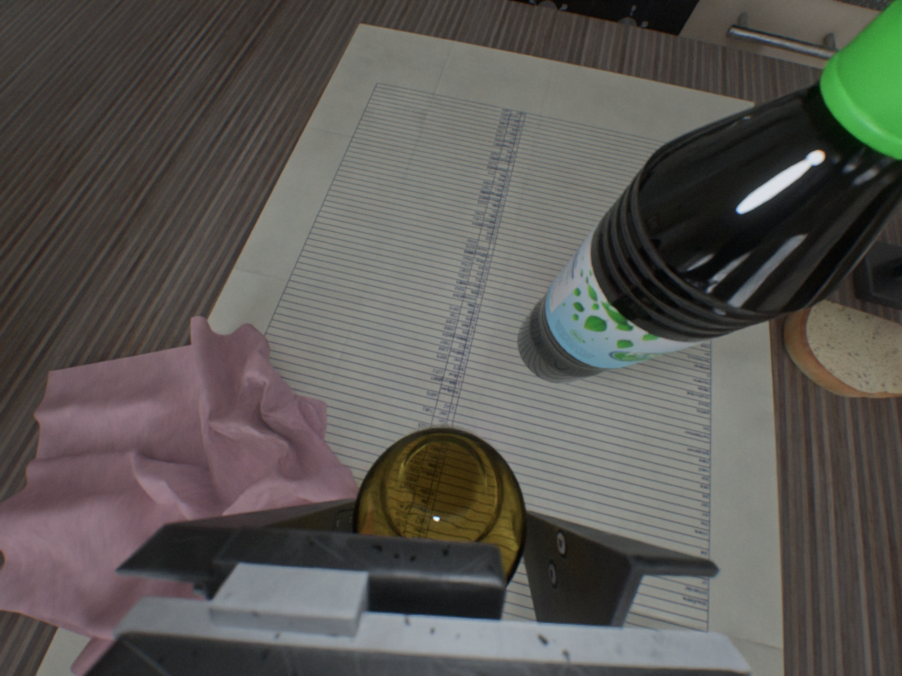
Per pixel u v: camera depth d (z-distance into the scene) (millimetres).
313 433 191
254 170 274
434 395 221
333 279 245
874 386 215
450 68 316
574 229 264
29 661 173
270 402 188
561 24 341
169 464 184
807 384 231
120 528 182
